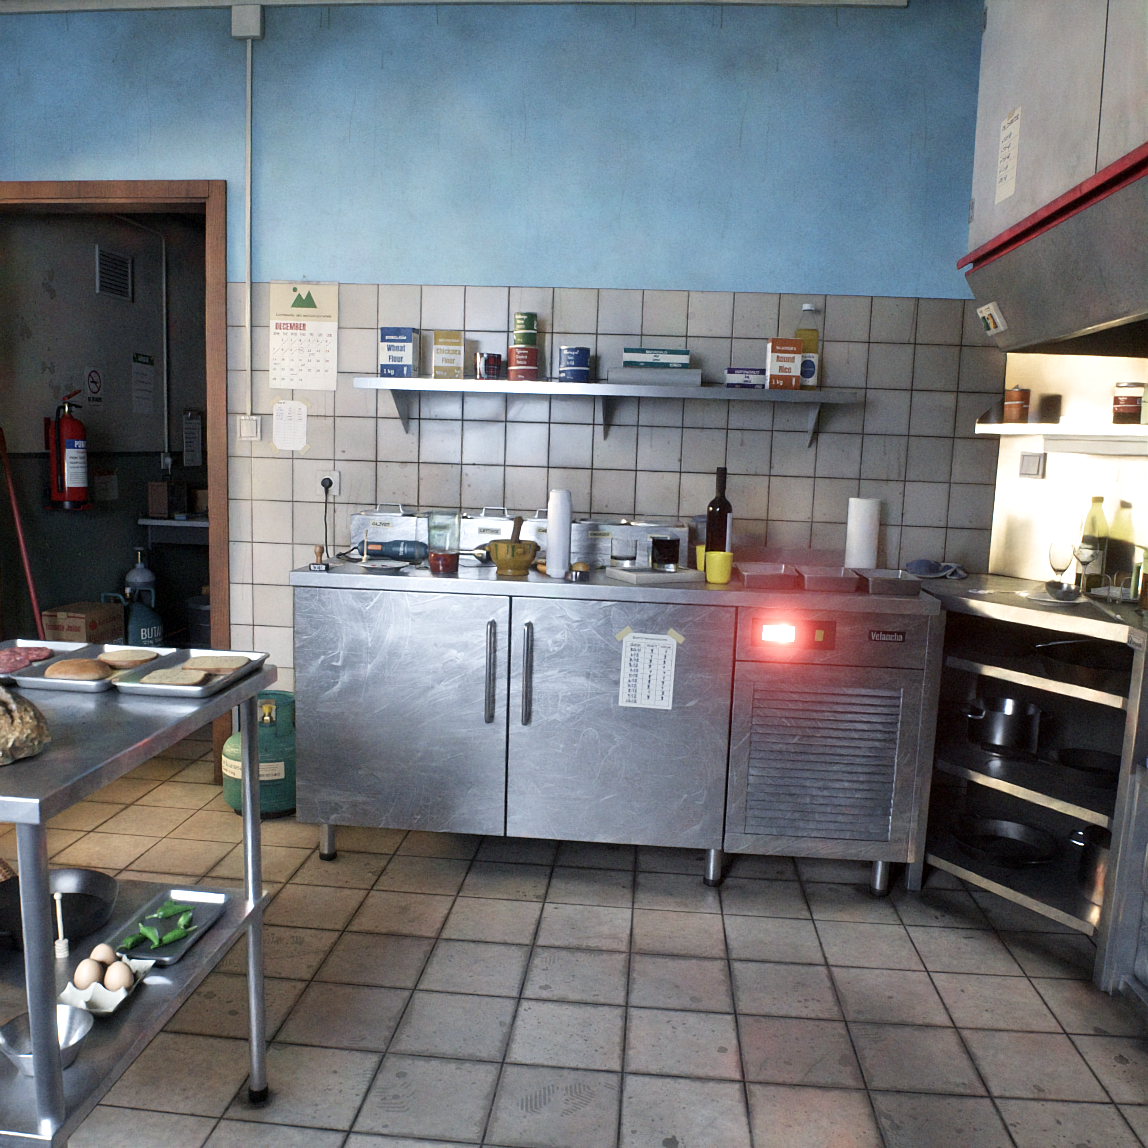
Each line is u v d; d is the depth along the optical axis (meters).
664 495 3.364
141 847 3.036
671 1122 1.872
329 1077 1.968
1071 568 3.059
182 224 5.286
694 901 2.818
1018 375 3.181
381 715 2.848
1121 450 2.762
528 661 2.748
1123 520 2.910
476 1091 1.945
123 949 1.620
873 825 2.787
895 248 3.195
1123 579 2.699
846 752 2.758
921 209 3.172
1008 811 3.248
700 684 2.762
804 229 3.209
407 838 3.196
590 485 3.379
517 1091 1.950
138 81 3.310
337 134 3.284
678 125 3.195
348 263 3.340
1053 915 2.545
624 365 3.131
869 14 3.102
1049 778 2.689
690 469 3.345
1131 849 2.303
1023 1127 1.875
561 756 2.822
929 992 2.362
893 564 3.335
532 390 3.087
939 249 3.184
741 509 3.350
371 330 3.365
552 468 3.381
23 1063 1.266
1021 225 2.292
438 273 3.321
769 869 3.052
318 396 3.411
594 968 2.433
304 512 3.471
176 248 5.236
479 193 3.275
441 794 2.867
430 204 3.292
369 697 2.844
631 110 3.200
